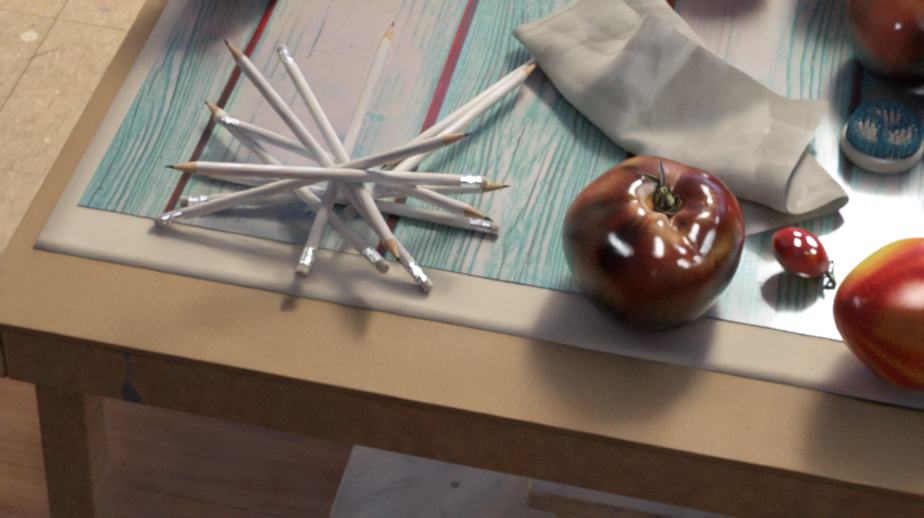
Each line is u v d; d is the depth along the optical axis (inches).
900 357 41.54
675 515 59.10
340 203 46.88
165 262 45.42
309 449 86.62
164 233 46.10
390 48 51.30
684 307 42.72
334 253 45.82
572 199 47.38
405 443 43.64
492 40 51.68
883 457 41.98
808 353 44.06
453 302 44.82
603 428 42.29
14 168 99.04
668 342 44.15
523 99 50.00
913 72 48.88
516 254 45.96
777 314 44.85
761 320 44.70
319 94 49.87
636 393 43.04
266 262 45.53
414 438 43.47
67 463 47.85
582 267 43.27
